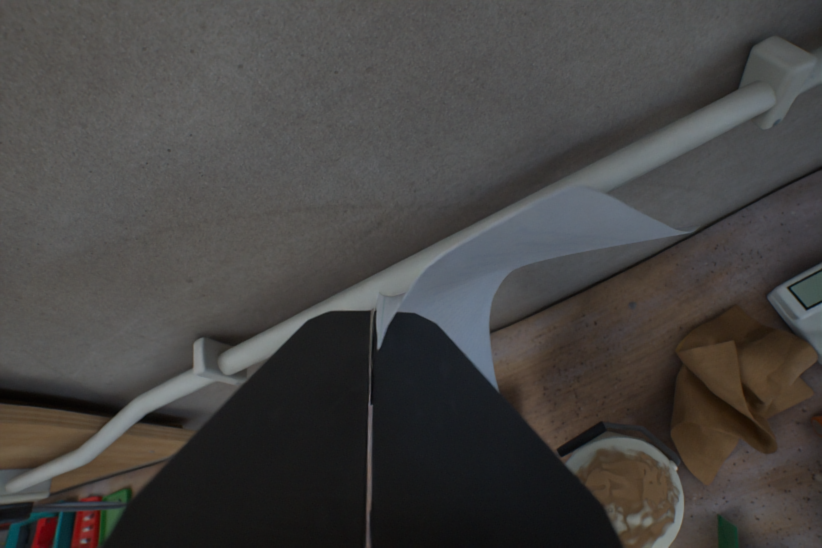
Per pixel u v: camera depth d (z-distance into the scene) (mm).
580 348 397
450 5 140
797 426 267
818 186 323
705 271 357
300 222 228
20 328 235
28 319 229
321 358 79
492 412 67
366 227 247
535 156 227
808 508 245
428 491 51
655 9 153
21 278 196
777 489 258
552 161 234
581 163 241
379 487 51
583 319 407
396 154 203
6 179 144
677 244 383
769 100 176
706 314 342
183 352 326
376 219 243
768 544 248
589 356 389
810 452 257
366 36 145
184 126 155
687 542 274
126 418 340
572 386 386
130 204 180
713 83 199
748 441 253
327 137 183
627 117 213
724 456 285
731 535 240
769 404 273
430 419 65
